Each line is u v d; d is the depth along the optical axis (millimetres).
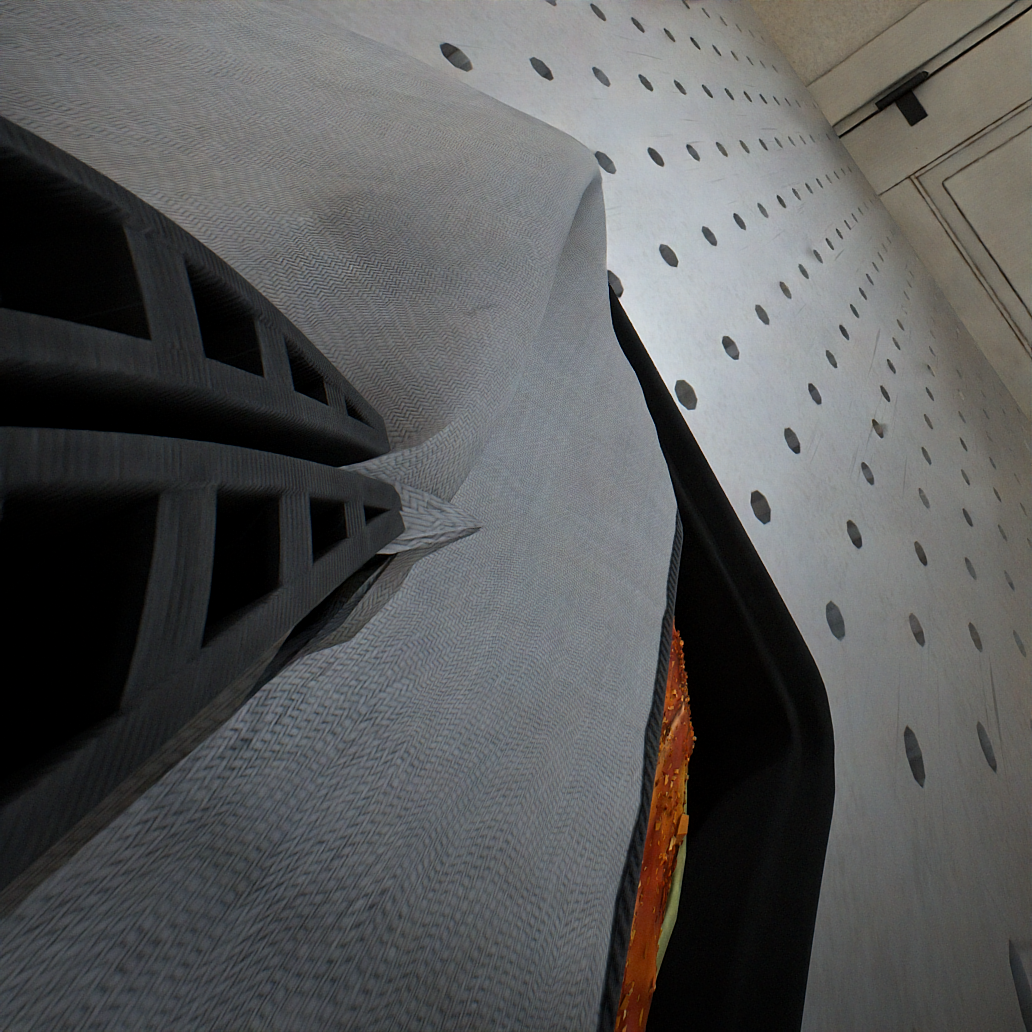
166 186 82
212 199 82
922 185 991
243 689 53
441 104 118
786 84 776
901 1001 193
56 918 78
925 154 972
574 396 148
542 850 103
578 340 155
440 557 104
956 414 566
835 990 176
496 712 101
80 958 78
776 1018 127
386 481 55
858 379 403
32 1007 77
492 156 106
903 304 637
